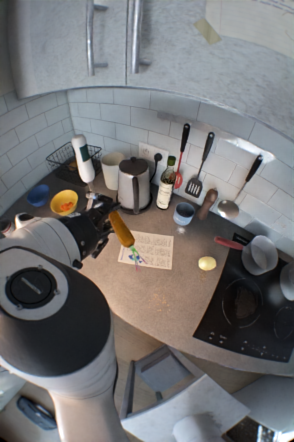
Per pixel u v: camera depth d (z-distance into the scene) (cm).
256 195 52.8
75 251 16.8
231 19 5.4
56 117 70.1
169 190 60.9
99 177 85.4
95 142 85.2
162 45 12.6
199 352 35.7
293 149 32.0
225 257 58.8
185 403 21.3
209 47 10.3
